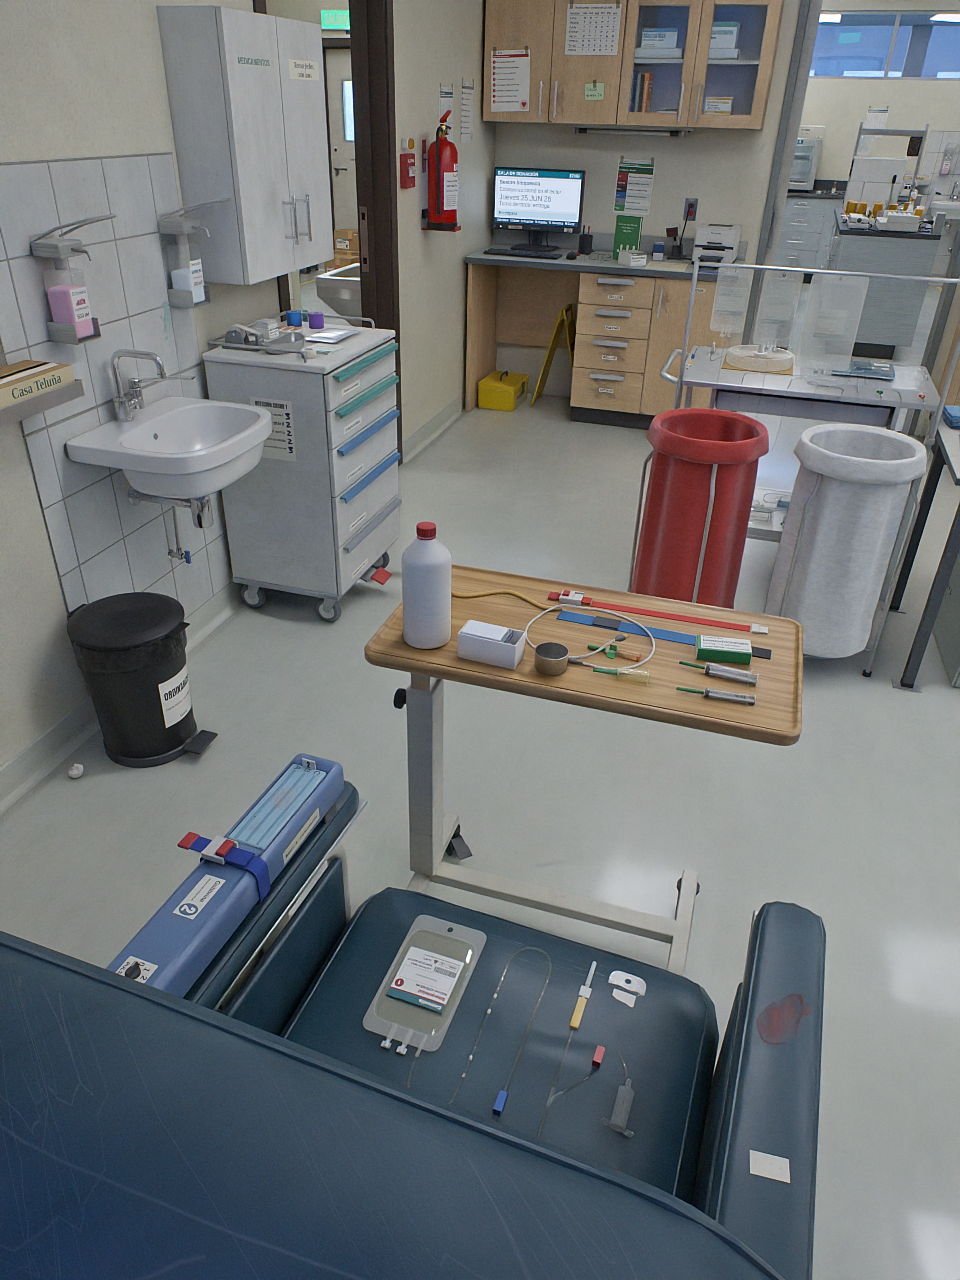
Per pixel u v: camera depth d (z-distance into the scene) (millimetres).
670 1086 1203
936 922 2123
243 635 3189
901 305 6773
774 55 4553
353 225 9838
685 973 1982
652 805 2458
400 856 2271
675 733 2744
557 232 5281
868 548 2711
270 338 3022
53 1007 387
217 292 2917
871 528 2677
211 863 1179
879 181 7615
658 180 5107
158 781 2500
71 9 2150
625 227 4976
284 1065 375
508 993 1303
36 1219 324
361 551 3256
